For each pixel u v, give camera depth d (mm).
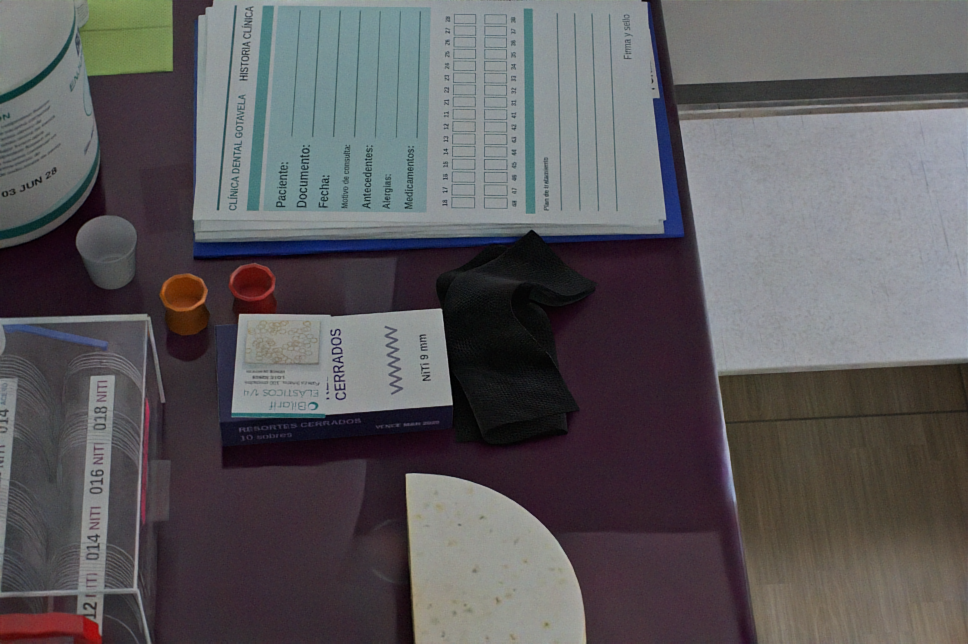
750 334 2512
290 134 1723
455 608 1438
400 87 1751
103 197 1711
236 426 1570
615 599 1526
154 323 1646
